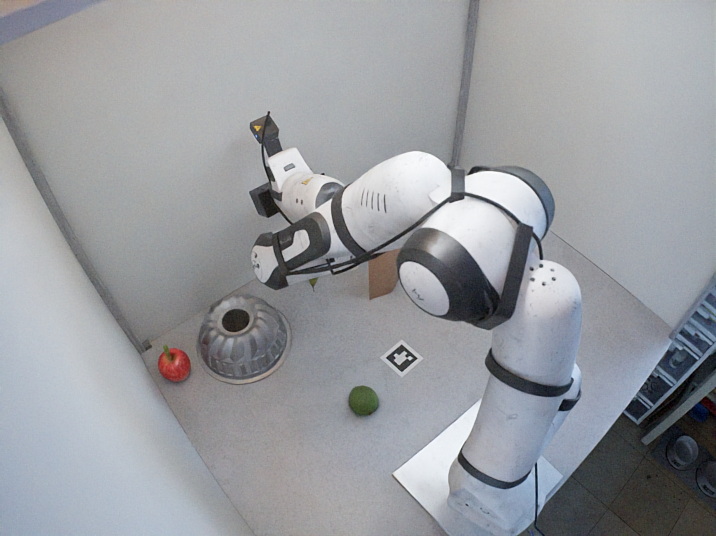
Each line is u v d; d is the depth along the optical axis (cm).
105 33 67.7
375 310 125.8
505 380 55.3
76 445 24.1
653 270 116.5
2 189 40.5
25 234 43.4
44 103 67.4
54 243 64.2
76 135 75.4
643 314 122.2
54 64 64.7
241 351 108.9
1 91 59.3
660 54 85.5
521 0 107.5
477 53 129.9
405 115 132.3
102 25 66.4
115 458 31.0
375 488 96.0
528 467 62.7
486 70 130.8
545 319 48.8
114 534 20.2
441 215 51.2
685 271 107.2
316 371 114.6
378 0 100.7
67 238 84.0
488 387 63.9
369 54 109.8
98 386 41.4
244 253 124.2
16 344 23.5
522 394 56.8
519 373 54.6
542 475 94.5
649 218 110.4
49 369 27.9
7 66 59.3
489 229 48.9
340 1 94.7
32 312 31.3
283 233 74.1
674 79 85.8
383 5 102.5
